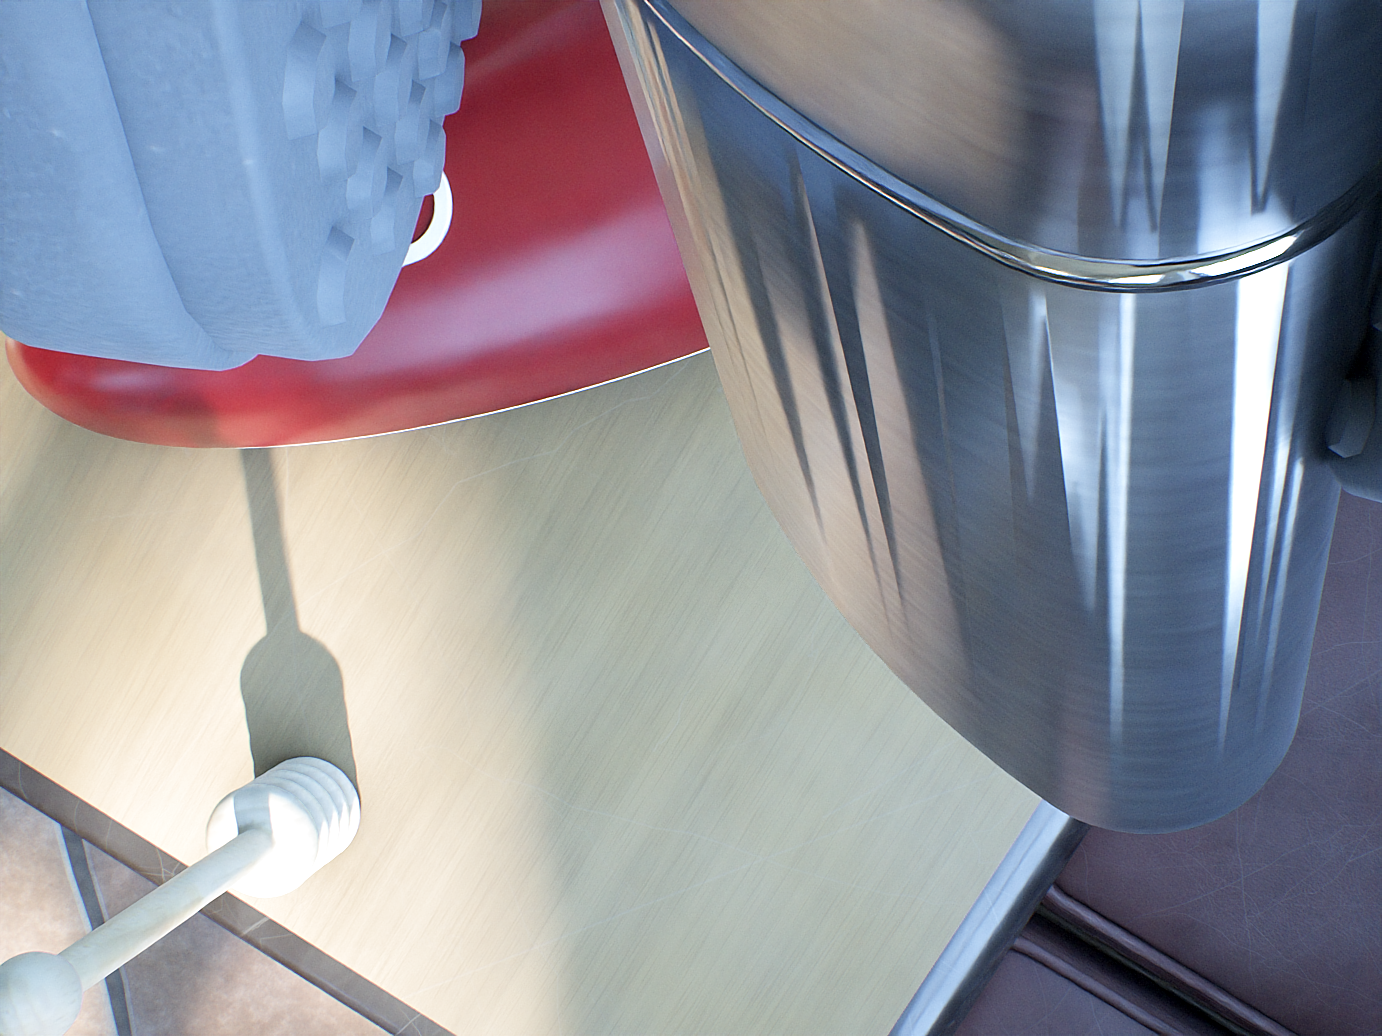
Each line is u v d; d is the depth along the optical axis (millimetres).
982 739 88
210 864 285
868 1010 323
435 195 275
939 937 320
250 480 330
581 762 326
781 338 73
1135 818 84
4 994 225
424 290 281
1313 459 62
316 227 51
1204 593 66
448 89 69
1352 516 575
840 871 321
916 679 90
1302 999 597
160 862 340
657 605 321
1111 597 67
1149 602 67
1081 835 324
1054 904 609
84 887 1127
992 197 51
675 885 326
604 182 272
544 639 325
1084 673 73
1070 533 64
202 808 337
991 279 54
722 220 71
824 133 56
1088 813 85
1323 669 581
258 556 331
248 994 1117
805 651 318
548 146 272
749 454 96
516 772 328
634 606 322
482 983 333
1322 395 59
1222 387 56
